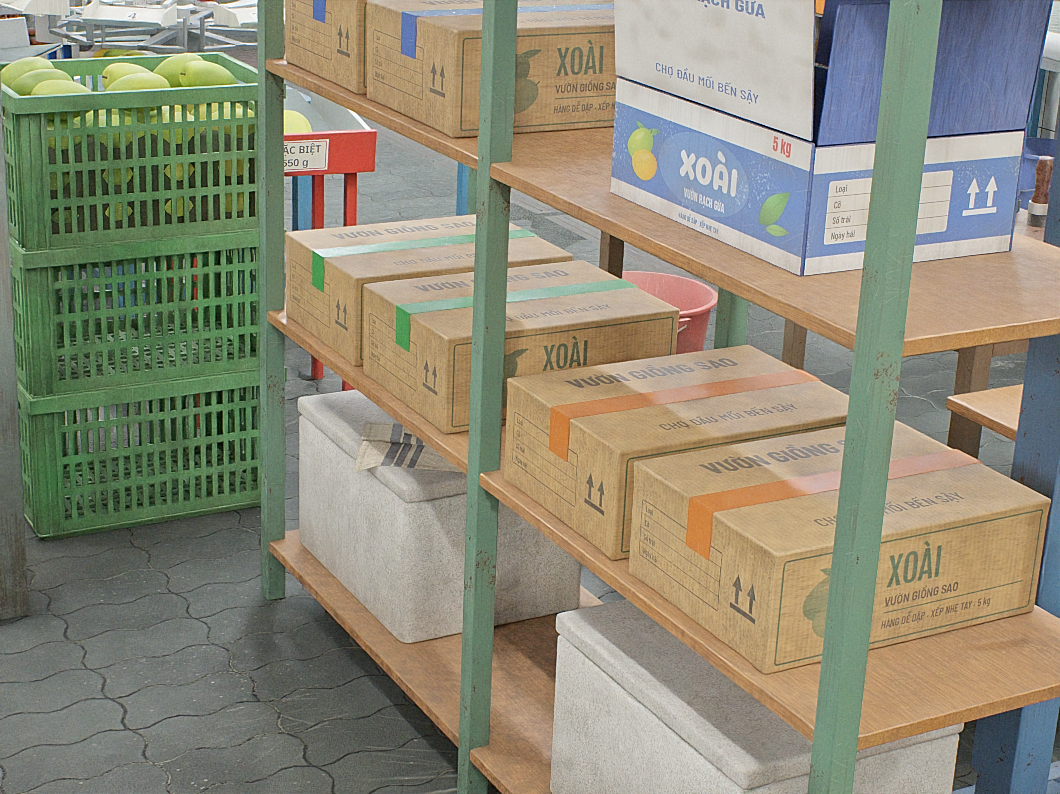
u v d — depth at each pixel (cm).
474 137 265.0
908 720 203.9
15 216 356.6
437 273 307.1
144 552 368.5
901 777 237.0
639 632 256.4
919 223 210.4
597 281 303.8
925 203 209.9
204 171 364.9
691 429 242.1
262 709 313.0
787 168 204.2
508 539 313.4
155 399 372.7
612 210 229.0
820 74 244.9
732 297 276.6
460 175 492.5
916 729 204.3
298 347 489.7
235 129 362.7
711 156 216.7
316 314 316.7
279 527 347.0
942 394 475.5
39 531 371.2
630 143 231.7
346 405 334.9
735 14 206.9
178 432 377.4
